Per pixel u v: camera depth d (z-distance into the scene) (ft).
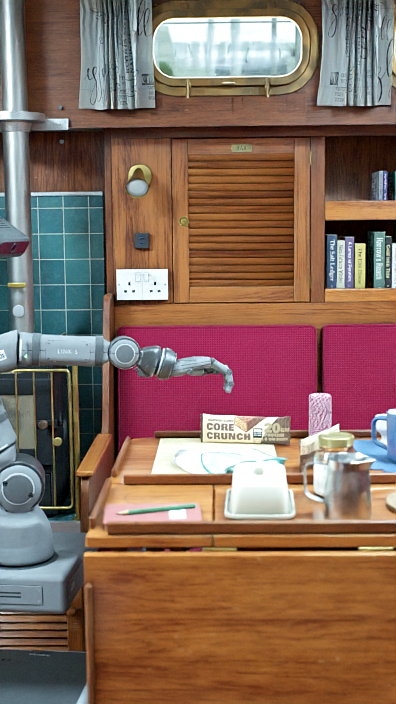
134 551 5.371
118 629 4.912
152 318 9.604
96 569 4.875
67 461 9.195
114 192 9.459
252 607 4.884
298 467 6.267
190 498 5.580
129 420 9.449
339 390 9.400
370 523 4.905
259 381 9.381
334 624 4.887
